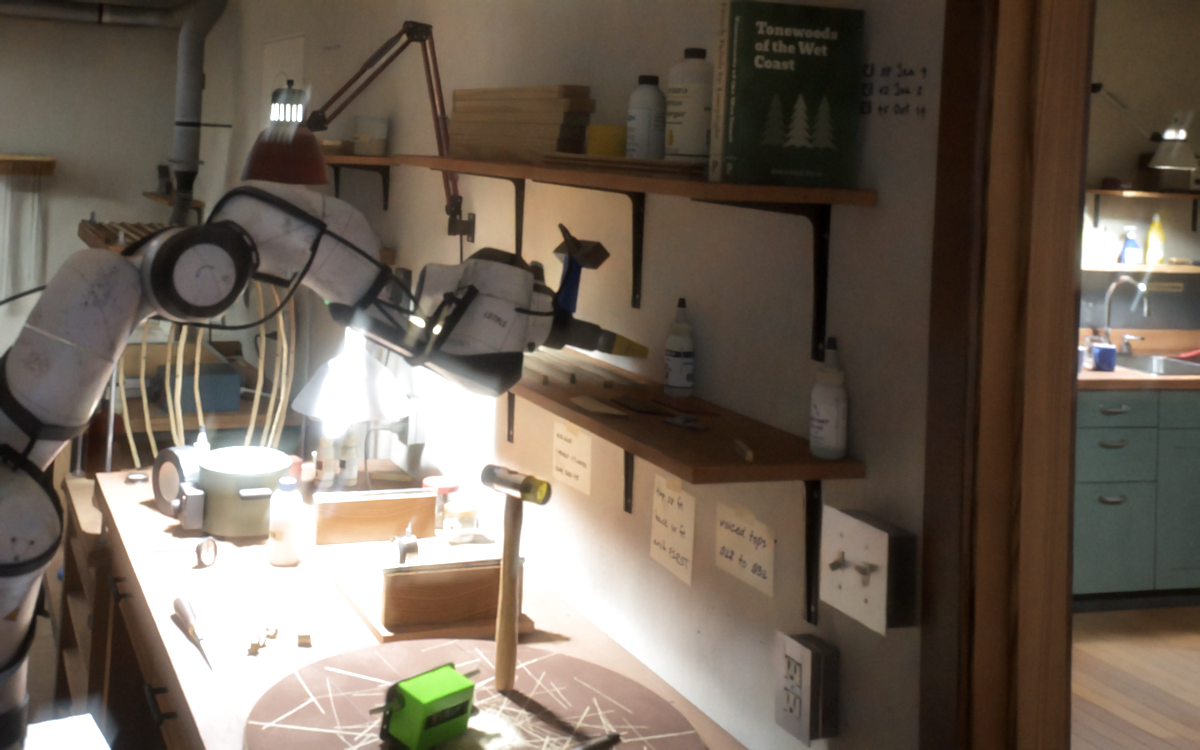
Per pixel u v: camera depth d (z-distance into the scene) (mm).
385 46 2694
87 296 1460
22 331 1470
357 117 3355
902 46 1605
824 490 1710
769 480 1587
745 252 1892
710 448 1657
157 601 2259
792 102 1614
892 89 1618
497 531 2673
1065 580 1511
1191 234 6131
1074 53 1502
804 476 1604
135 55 6536
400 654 2014
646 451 1651
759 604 1834
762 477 1584
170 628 2144
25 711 1452
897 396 1590
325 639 2122
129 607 2773
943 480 1494
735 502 1894
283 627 2164
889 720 1591
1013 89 1475
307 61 4262
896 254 1599
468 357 1616
